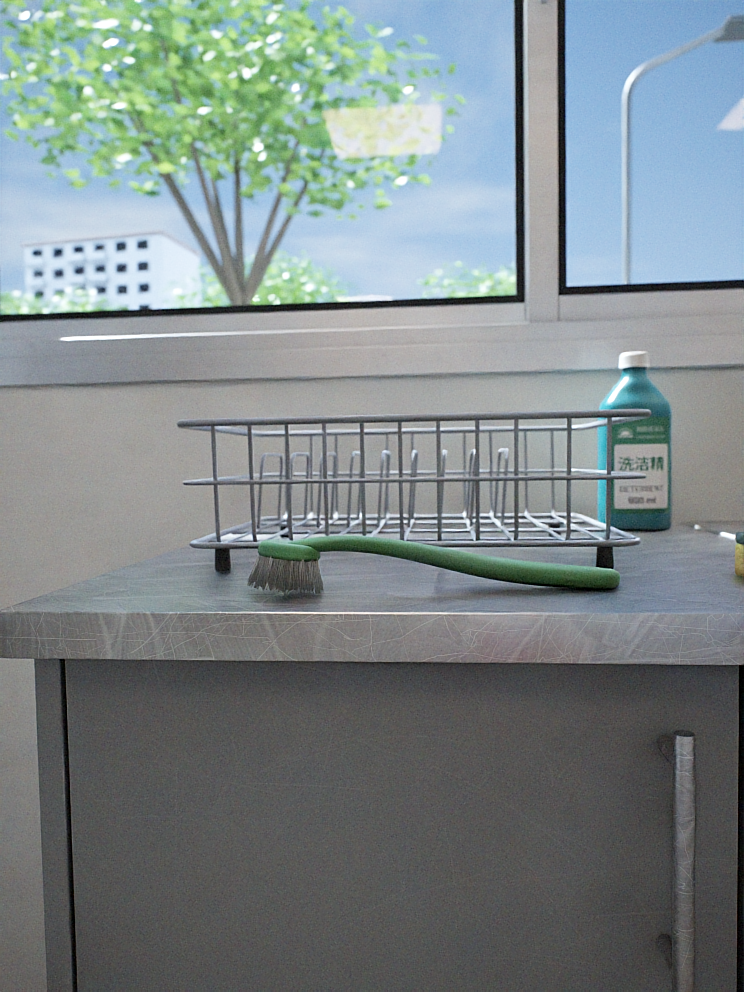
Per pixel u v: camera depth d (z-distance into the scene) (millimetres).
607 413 572
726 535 815
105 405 1078
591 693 475
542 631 437
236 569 633
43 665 510
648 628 431
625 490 887
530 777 482
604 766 477
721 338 985
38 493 1095
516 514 589
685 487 1006
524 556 684
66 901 518
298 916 502
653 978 481
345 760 493
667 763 473
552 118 1015
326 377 1045
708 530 869
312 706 493
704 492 1004
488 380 1024
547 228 1023
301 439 1053
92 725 509
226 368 1051
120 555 1087
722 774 470
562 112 1018
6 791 1124
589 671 475
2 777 1123
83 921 517
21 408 1091
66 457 1088
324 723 493
